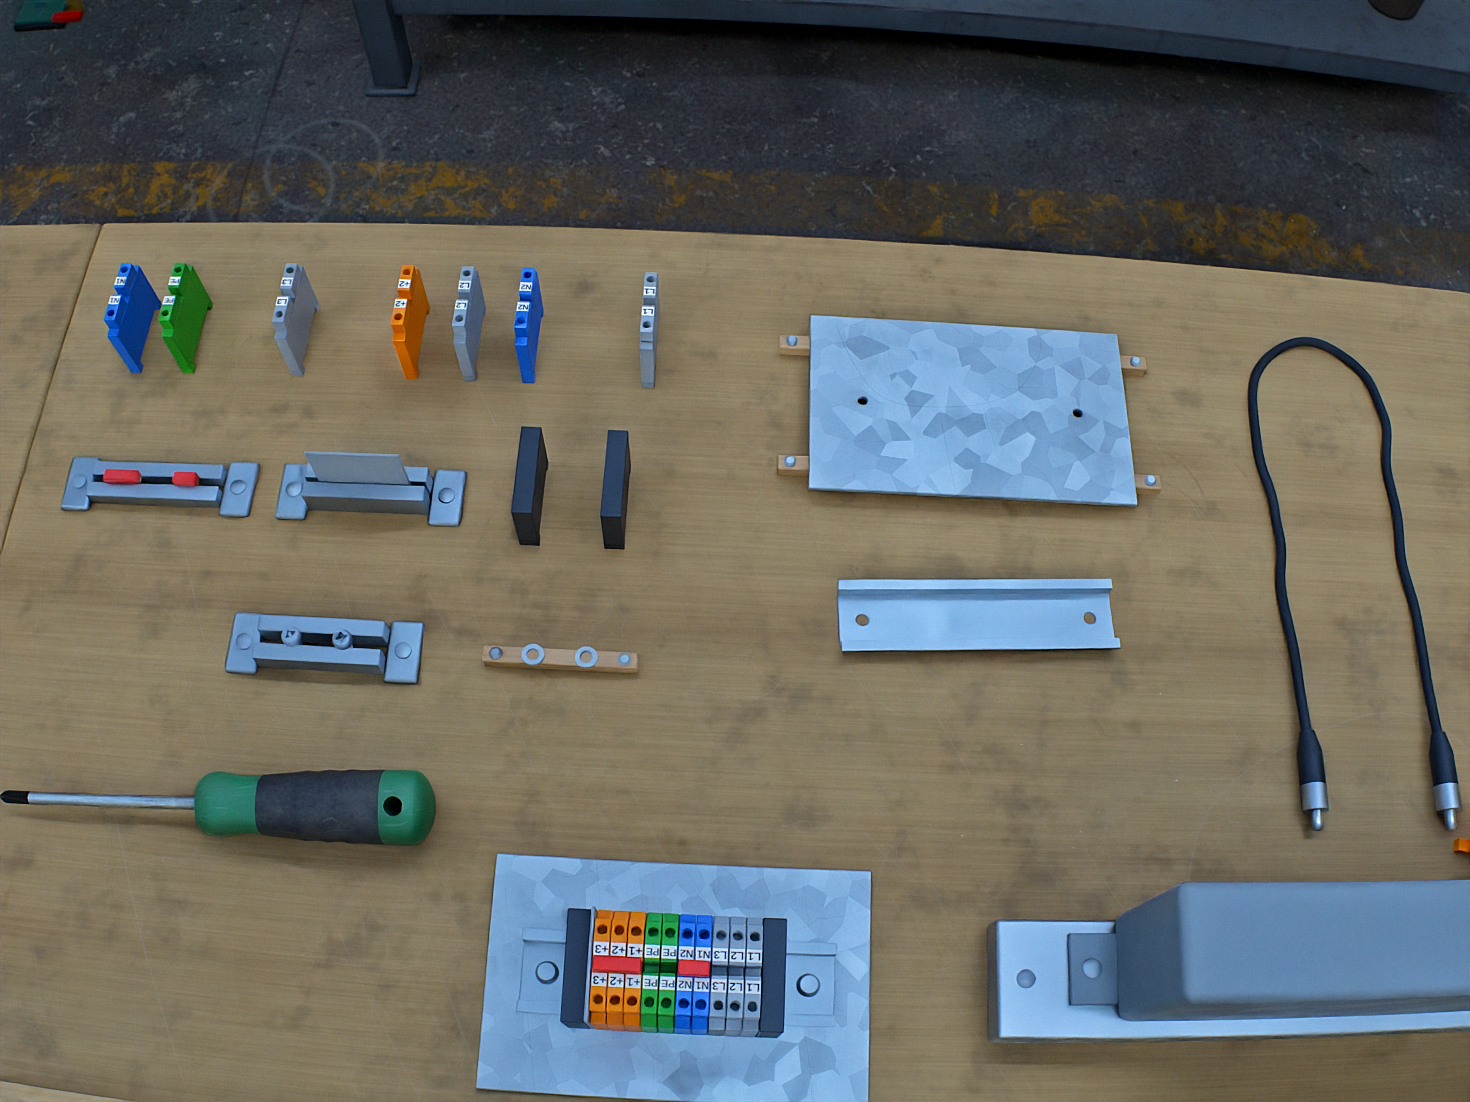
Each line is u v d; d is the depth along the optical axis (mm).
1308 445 640
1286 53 1630
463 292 619
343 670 581
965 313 669
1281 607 598
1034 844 555
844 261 682
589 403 643
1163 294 678
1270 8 1649
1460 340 671
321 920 537
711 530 615
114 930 532
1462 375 661
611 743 572
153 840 549
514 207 1697
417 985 526
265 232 688
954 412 633
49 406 641
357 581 602
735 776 566
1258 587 607
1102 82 1815
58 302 668
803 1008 521
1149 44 1644
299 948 531
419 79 1796
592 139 1748
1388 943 438
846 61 1818
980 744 573
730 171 1726
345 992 524
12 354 654
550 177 1719
